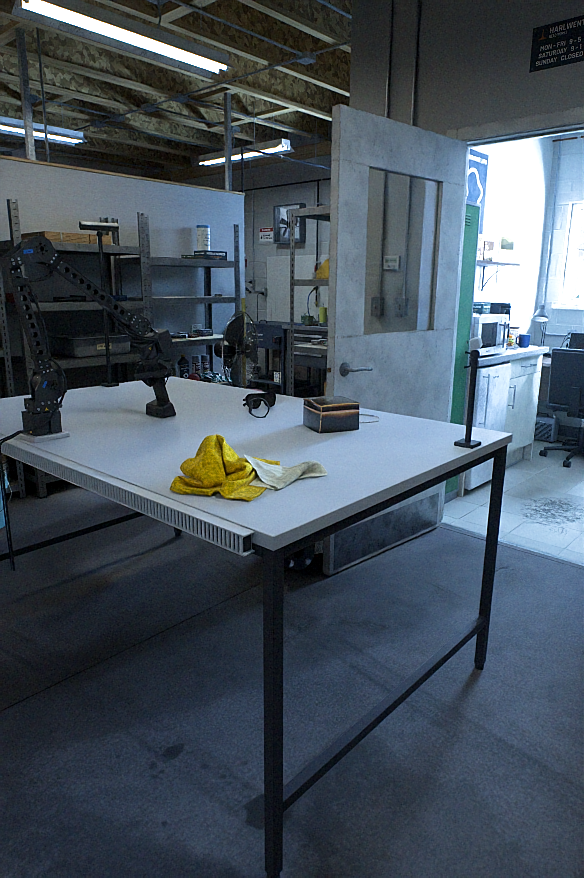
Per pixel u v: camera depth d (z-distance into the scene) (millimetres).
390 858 1444
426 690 2051
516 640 2345
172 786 1649
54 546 3153
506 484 4202
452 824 1538
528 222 5082
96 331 4487
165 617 2490
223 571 2894
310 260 7206
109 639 2331
